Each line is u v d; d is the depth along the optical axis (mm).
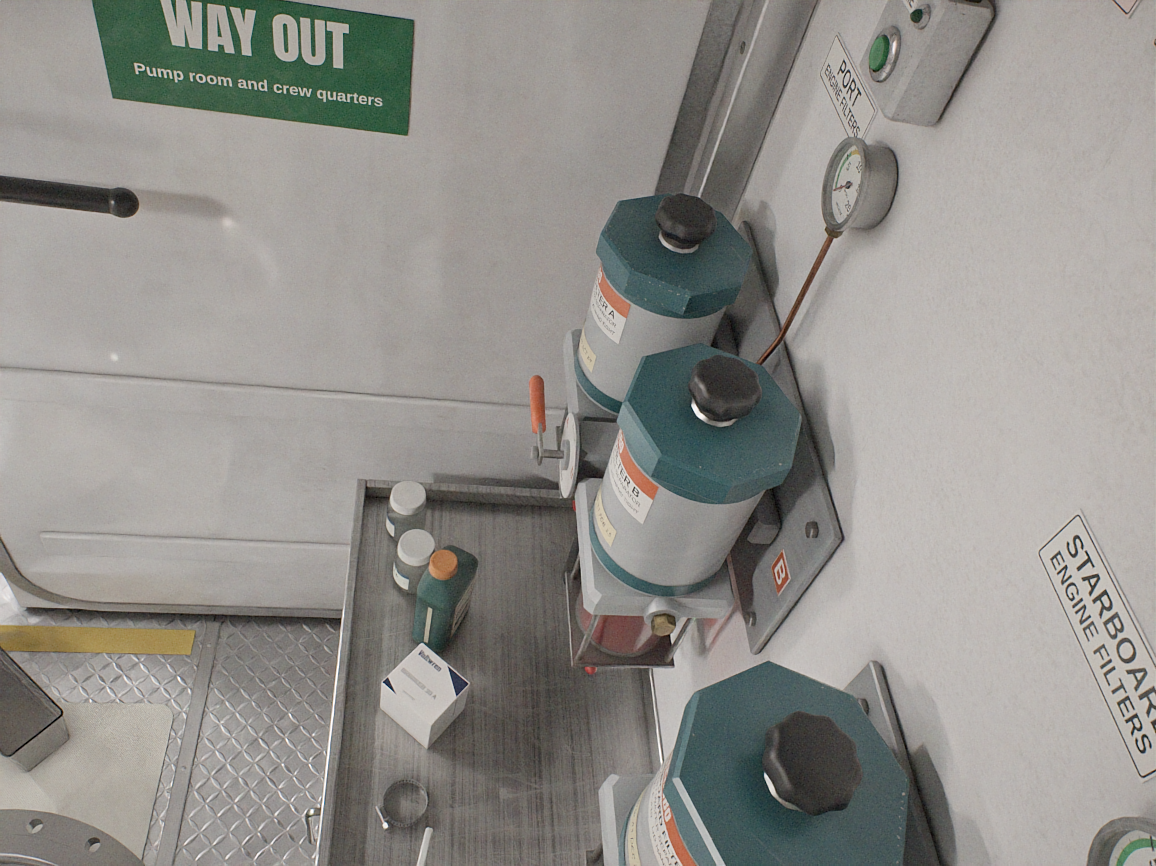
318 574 1668
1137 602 430
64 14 870
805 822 524
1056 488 488
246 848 1511
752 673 579
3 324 1160
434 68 936
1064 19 508
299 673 1718
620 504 768
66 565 1590
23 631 1669
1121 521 443
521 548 1337
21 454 1356
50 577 1616
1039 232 516
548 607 1283
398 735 1128
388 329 1212
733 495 694
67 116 950
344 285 1149
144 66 912
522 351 1260
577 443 890
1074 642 467
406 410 1320
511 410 1336
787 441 717
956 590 568
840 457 731
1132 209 450
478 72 943
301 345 1223
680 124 1001
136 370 1239
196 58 909
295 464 1418
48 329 1172
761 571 846
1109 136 468
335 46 910
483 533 1342
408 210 1068
